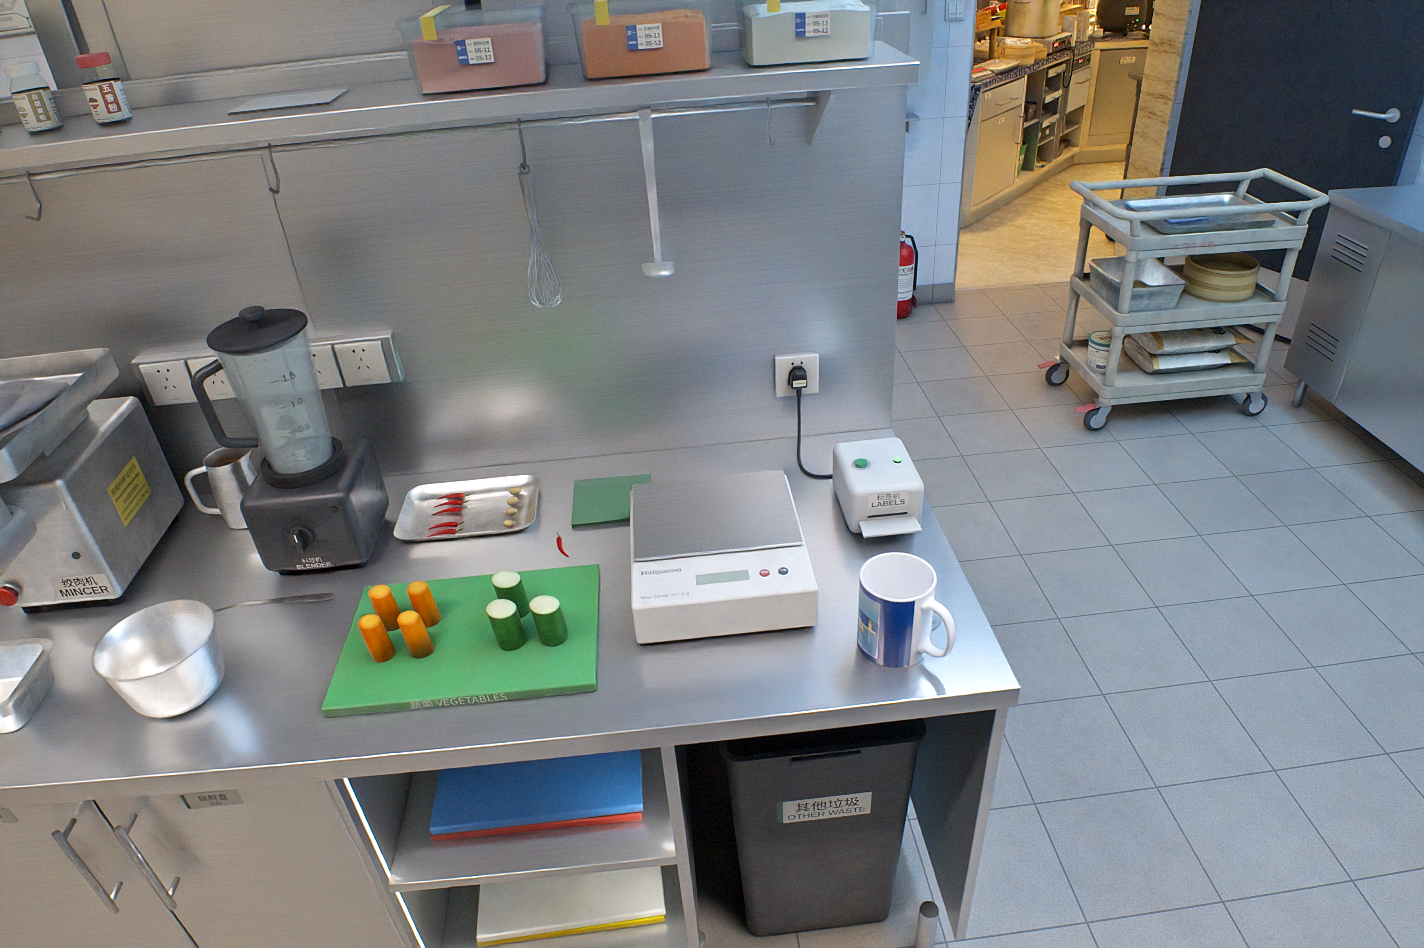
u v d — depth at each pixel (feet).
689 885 4.934
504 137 4.964
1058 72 18.644
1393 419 9.611
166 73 4.699
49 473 4.614
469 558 5.257
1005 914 6.114
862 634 4.353
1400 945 5.683
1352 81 11.054
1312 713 7.357
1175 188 13.747
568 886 5.753
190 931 4.798
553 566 5.148
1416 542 9.088
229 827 4.348
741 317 5.674
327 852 4.509
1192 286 10.874
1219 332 11.042
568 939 5.585
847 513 5.189
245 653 4.678
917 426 11.633
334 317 5.437
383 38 4.716
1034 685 7.844
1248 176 10.869
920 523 5.280
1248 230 9.906
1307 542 9.210
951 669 4.301
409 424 5.877
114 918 4.689
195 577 5.252
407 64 4.674
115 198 4.935
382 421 5.847
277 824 4.362
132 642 4.413
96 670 4.074
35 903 4.573
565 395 5.862
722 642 4.552
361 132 4.879
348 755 4.070
